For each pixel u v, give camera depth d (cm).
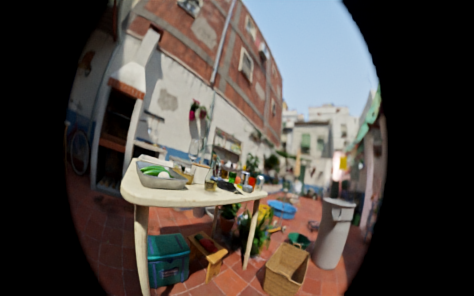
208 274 64.8
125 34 121.8
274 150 707.5
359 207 139.1
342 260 57.0
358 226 114.3
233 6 372.1
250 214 130.1
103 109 92.3
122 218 85.7
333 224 74.2
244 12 438.1
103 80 106.3
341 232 62.3
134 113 132.9
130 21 121.3
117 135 146.6
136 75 136.1
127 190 23.5
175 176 53.0
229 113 376.2
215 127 332.4
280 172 860.8
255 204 92.2
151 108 199.5
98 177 97.0
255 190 95.2
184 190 44.7
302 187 704.6
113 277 23.8
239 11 404.9
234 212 147.6
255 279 74.7
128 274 37.3
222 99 349.0
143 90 140.3
